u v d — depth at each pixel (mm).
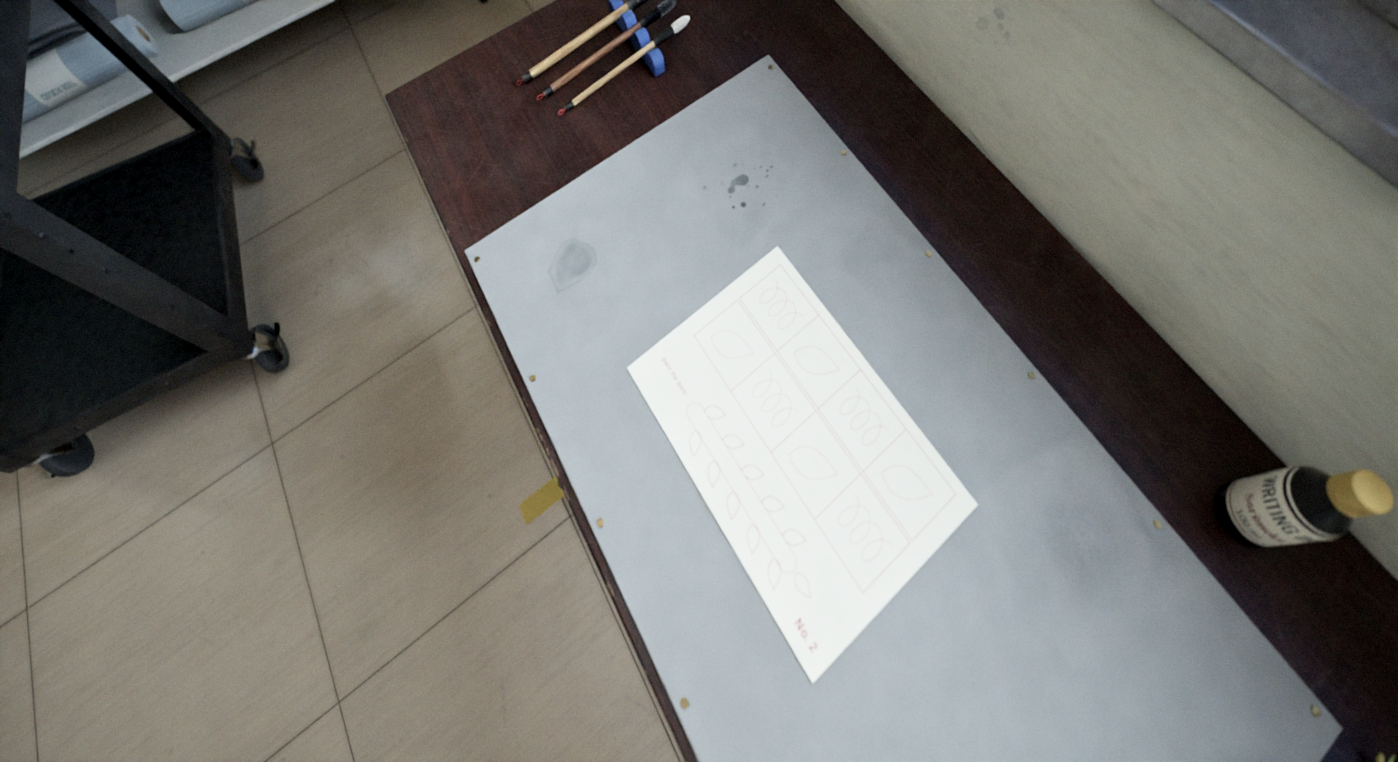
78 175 1694
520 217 668
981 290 616
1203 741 452
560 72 761
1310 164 431
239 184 1661
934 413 562
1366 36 405
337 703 1142
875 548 514
